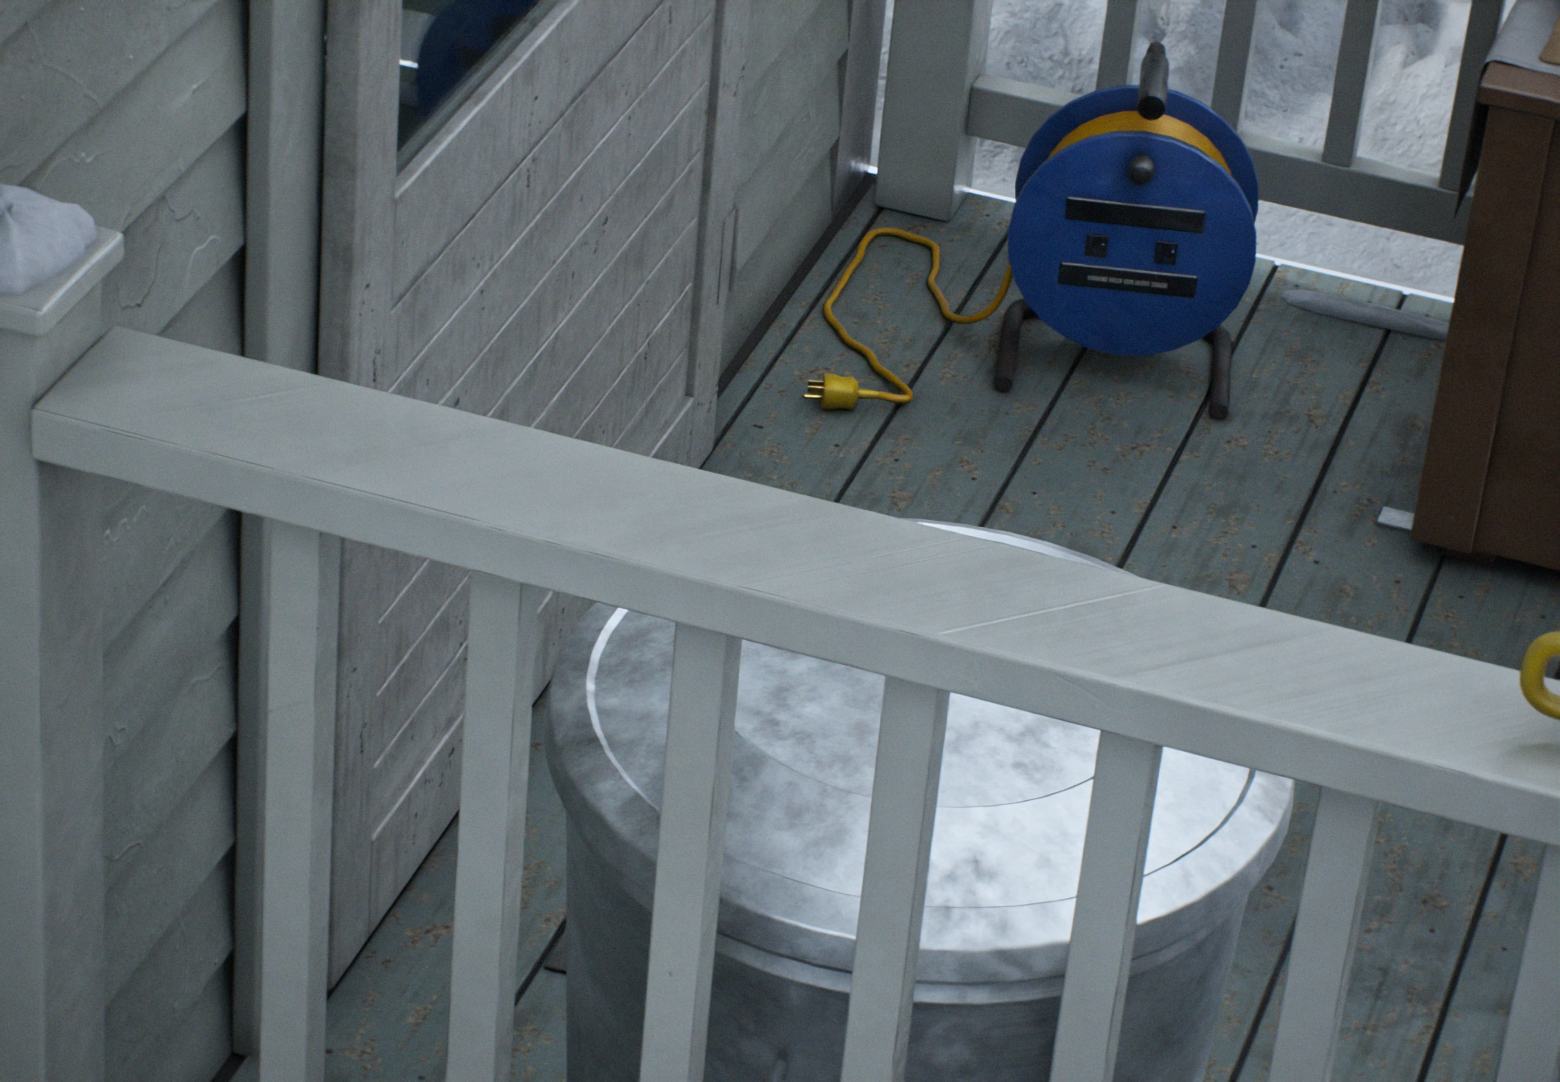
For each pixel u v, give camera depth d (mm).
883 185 4769
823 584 2421
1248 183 4473
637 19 3710
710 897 2592
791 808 2710
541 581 2454
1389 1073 3585
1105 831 2460
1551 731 2353
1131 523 4274
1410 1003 3665
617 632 2887
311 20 3074
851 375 4475
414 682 3589
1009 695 2388
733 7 3987
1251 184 4474
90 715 2719
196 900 3364
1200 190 4363
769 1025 2723
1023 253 4424
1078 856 2703
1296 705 2356
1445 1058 3607
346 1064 3494
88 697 2708
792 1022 2714
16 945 2742
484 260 3501
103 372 2554
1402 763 2327
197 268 3040
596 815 2737
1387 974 3696
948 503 4279
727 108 4049
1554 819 2313
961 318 4553
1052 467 4351
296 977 2716
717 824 2565
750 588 2413
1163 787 2763
